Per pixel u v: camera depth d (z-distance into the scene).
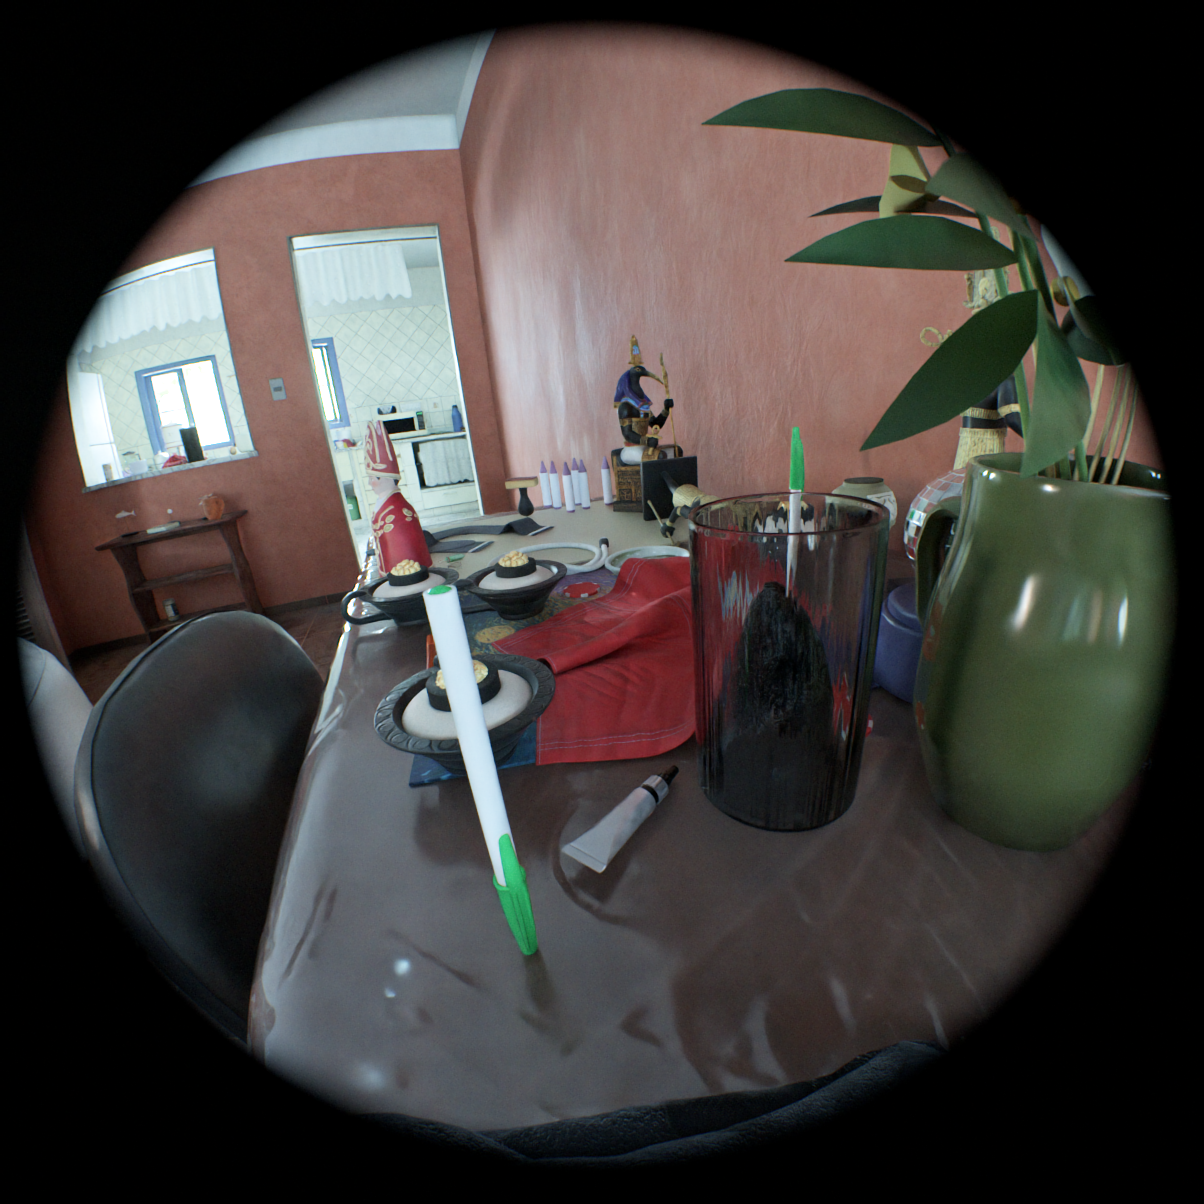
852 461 0.625
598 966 0.172
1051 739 0.157
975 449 0.363
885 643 0.309
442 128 2.459
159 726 0.270
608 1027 0.150
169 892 0.206
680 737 0.282
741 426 0.827
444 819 0.249
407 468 5.360
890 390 0.546
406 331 5.441
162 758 0.254
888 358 0.537
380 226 2.537
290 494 2.811
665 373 0.851
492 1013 0.157
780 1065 0.132
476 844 0.232
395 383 5.575
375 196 2.476
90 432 2.697
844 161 0.505
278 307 2.495
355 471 5.211
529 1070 0.139
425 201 2.569
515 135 1.573
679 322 0.928
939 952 0.156
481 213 2.312
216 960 0.210
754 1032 0.143
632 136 0.905
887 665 0.307
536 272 1.688
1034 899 0.164
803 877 0.197
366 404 5.538
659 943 0.178
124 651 2.655
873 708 0.298
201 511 2.666
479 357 2.936
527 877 0.212
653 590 0.498
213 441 7.220
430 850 0.230
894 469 0.567
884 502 0.503
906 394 0.102
